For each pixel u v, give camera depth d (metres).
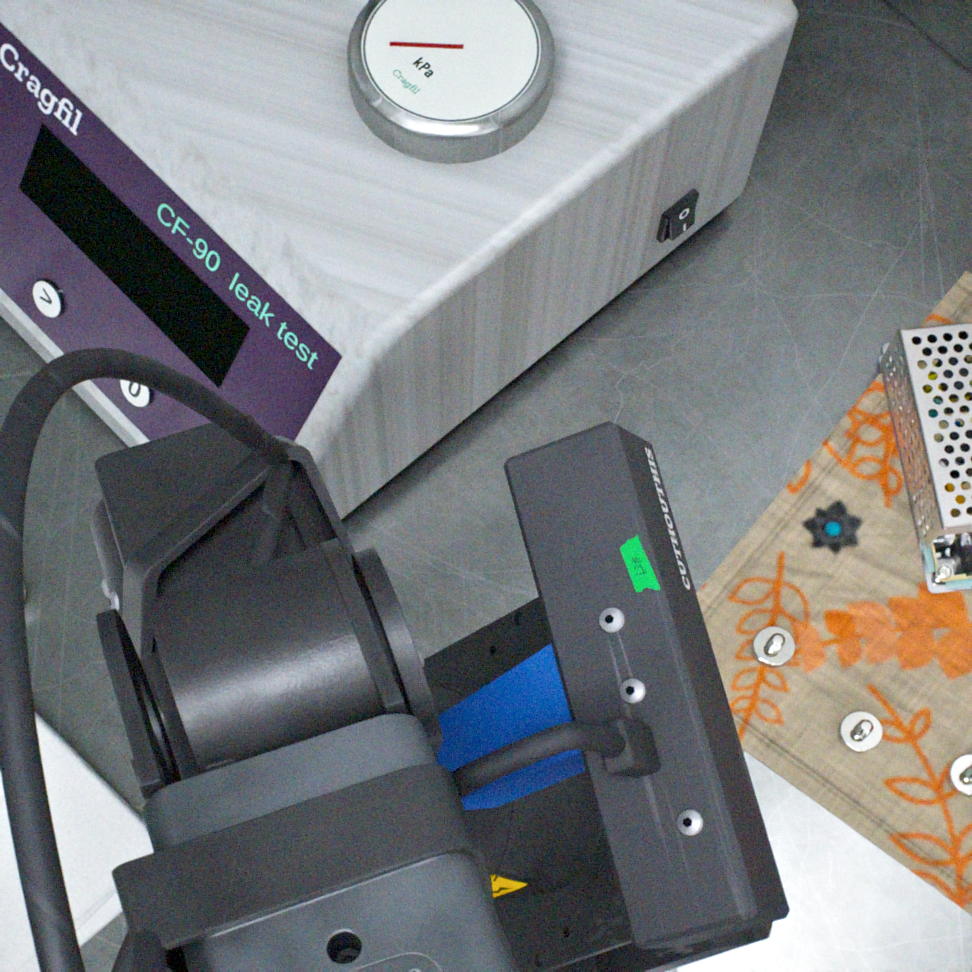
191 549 0.533
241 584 0.454
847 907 0.773
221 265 0.705
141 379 0.426
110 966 0.761
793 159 0.876
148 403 0.759
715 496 0.826
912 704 0.798
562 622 0.486
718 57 0.710
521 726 0.500
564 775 0.510
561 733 0.432
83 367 0.384
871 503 0.825
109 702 0.793
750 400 0.839
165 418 0.758
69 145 0.729
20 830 0.305
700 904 0.458
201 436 0.550
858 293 0.856
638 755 0.457
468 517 0.821
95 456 0.826
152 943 0.399
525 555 0.816
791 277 0.858
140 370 0.422
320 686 0.439
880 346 0.848
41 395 0.359
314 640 0.441
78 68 0.711
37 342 0.796
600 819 0.473
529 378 0.841
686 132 0.729
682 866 0.462
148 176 0.709
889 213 0.868
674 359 0.845
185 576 0.530
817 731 0.794
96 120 0.714
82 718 0.791
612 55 0.709
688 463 0.830
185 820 0.417
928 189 0.872
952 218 0.868
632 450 0.496
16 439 0.343
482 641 0.609
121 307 0.748
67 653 0.799
